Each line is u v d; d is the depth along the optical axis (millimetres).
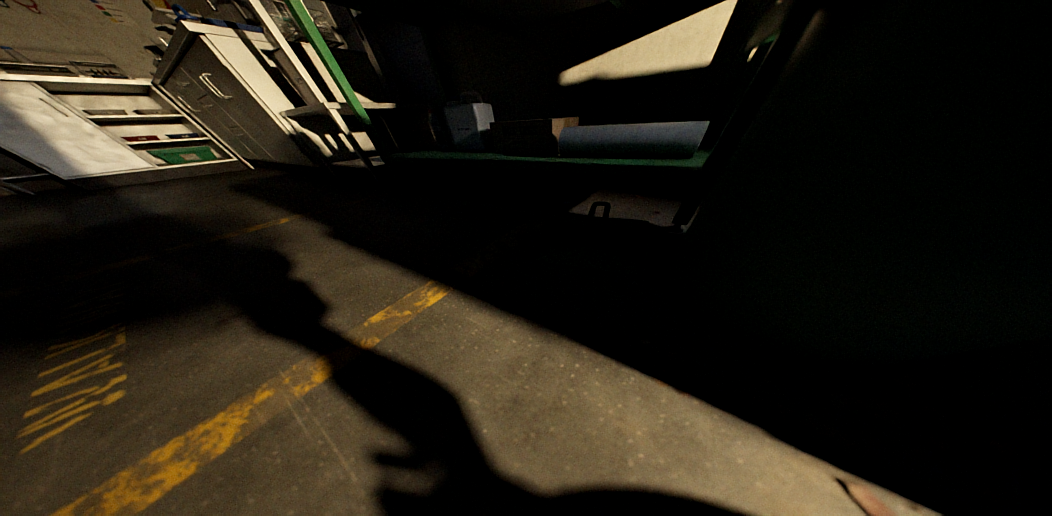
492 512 196
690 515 188
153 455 245
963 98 121
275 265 589
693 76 744
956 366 278
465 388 288
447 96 1204
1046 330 164
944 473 201
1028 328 165
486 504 200
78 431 271
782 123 200
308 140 1320
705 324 352
